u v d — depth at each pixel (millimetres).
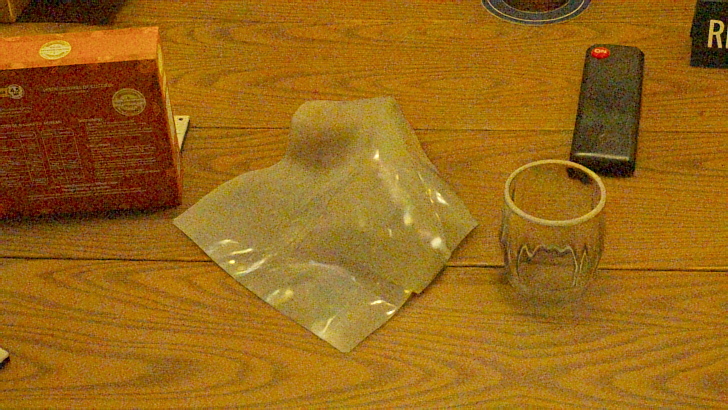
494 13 1094
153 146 886
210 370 799
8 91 849
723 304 819
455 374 786
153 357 810
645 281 839
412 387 780
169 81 1044
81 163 892
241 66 1055
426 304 833
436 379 783
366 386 782
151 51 844
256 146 971
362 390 780
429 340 809
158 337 823
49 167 893
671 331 804
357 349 806
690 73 1014
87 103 859
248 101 1016
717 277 838
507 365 789
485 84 1017
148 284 861
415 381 783
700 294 827
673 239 868
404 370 790
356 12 1109
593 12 1090
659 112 978
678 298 825
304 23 1100
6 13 1118
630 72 990
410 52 1058
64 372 804
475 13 1098
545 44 1056
